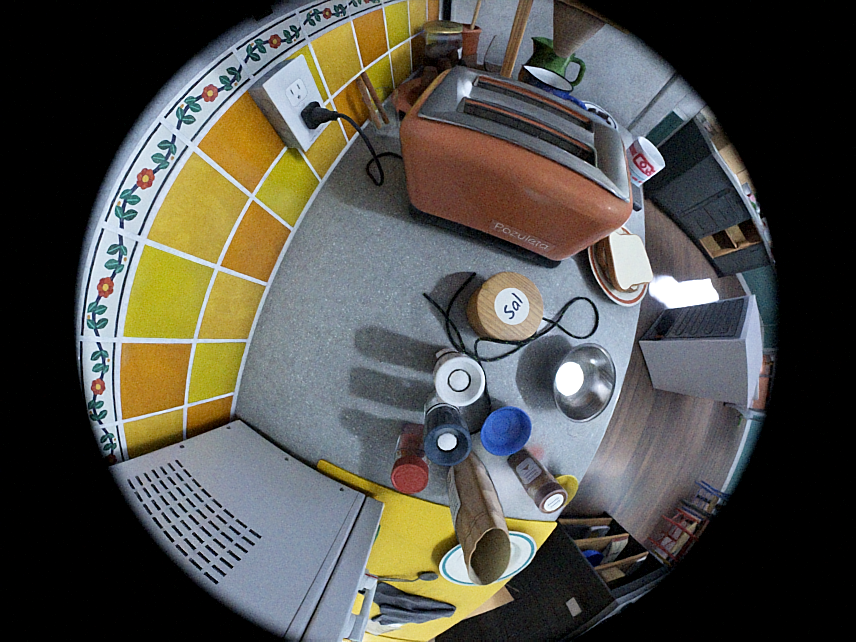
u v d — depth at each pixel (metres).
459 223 0.277
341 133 0.303
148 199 0.084
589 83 0.310
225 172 0.158
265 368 0.304
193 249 0.161
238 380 0.300
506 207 0.205
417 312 0.311
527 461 0.252
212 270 0.198
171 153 0.083
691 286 1.255
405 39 0.246
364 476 0.289
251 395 0.300
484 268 0.317
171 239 0.128
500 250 0.319
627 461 1.131
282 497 0.190
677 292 1.248
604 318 0.310
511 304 0.244
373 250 0.320
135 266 0.094
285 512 0.171
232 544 0.092
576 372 0.297
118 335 0.085
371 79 0.270
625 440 1.149
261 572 0.082
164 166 0.084
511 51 0.156
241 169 0.175
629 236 0.277
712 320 0.659
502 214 0.219
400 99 0.333
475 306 0.250
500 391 0.301
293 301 0.313
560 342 0.307
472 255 0.319
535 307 0.244
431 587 0.256
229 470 0.178
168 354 0.156
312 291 0.315
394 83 0.333
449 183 0.200
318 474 0.265
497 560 0.144
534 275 0.316
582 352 0.284
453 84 0.144
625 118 0.344
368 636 0.214
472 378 0.178
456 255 0.319
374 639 0.211
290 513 0.173
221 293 0.224
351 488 0.268
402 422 0.298
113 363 0.078
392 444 0.295
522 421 0.277
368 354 0.306
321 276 0.317
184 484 0.112
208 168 0.134
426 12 0.207
